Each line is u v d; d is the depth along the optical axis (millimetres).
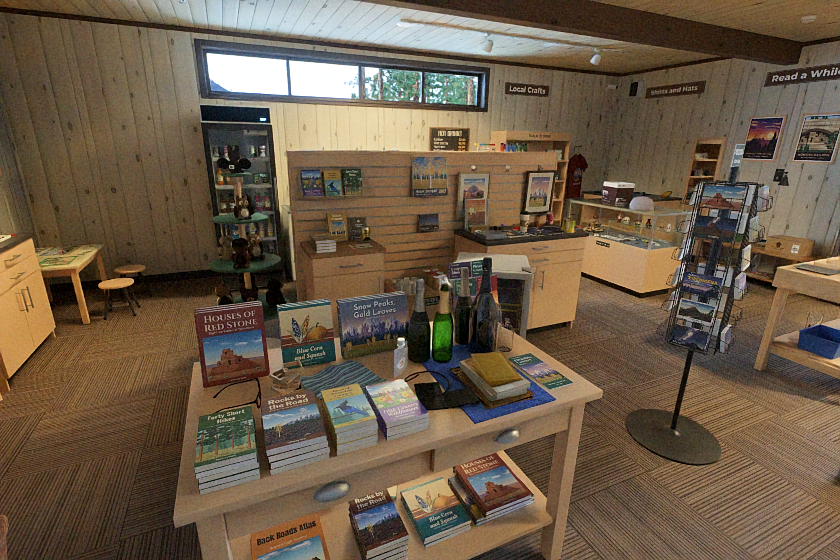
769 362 3250
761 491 2025
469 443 1288
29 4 3691
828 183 4591
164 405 2625
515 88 6088
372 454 1116
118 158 4429
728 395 2809
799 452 2289
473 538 1519
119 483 2023
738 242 5316
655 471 2141
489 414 1282
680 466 2177
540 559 1678
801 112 4736
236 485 1010
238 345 1429
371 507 1506
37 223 4307
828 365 2774
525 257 2894
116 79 4239
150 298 4409
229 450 1012
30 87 3997
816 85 4592
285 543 1445
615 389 2861
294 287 4801
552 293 3562
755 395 2813
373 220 3255
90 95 4192
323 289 2822
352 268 2864
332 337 1574
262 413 1160
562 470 1522
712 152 5635
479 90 6012
